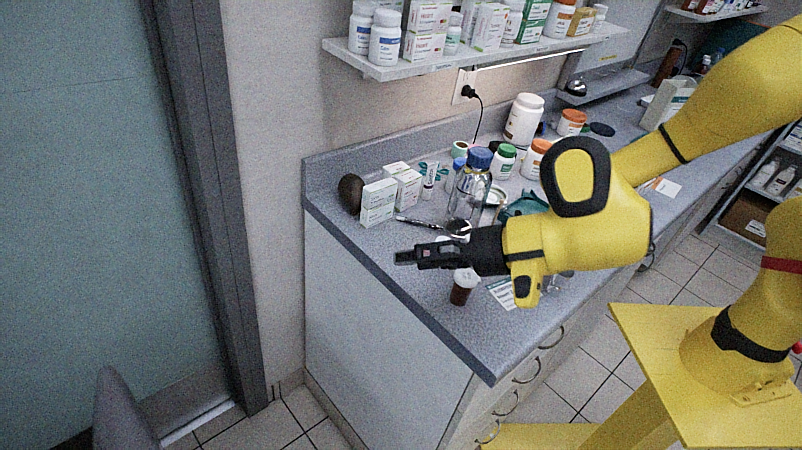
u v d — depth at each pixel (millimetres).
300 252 1188
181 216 974
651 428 1002
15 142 686
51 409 1038
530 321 847
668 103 1594
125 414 769
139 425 761
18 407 972
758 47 468
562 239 544
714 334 842
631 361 1941
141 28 712
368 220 974
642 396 1039
